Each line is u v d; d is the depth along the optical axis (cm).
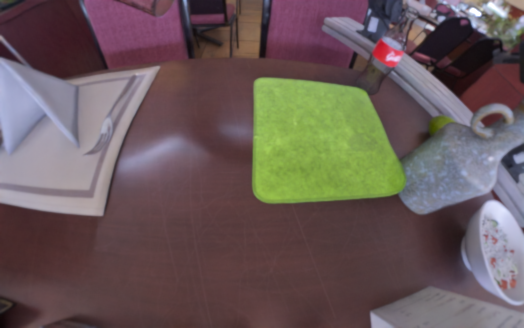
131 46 48.6
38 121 21.8
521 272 13.4
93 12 36.6
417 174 19.3
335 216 20.7
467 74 123.6
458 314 10.2
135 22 43.0
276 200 20.8
